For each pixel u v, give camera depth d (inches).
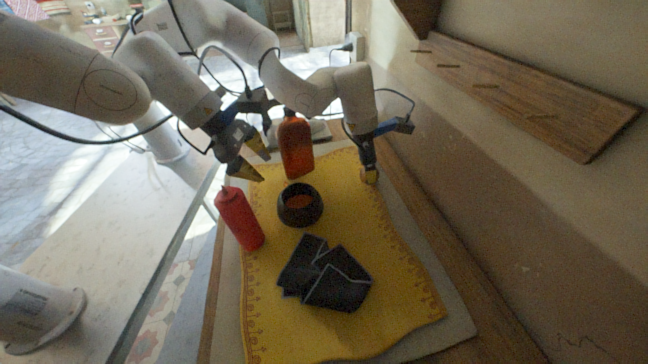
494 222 15.90
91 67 9.19
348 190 24.07
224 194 15.47
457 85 15.96
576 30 9.62
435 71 17.90
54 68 8.50
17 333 15.57
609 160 9.42
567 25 9.88
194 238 59.73
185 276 52.48
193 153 32.86
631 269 9.42
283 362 14.06
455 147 18.23
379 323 15.24
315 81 16.69
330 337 14.85
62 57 8.63
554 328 13.17
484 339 14.69
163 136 29.58
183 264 54.64
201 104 13.82
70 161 88.10
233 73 148.59
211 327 16.09
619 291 9.94
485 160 15.59
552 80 10.33
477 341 14.64
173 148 31.17
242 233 17.45
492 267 16.91
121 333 16.99
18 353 16.09
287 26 227.89
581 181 10.50
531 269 13.85
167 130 29.82
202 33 16.04
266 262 18.84
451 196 19.96
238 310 16.52
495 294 16.54
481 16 13.76
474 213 17.63
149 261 21.03
